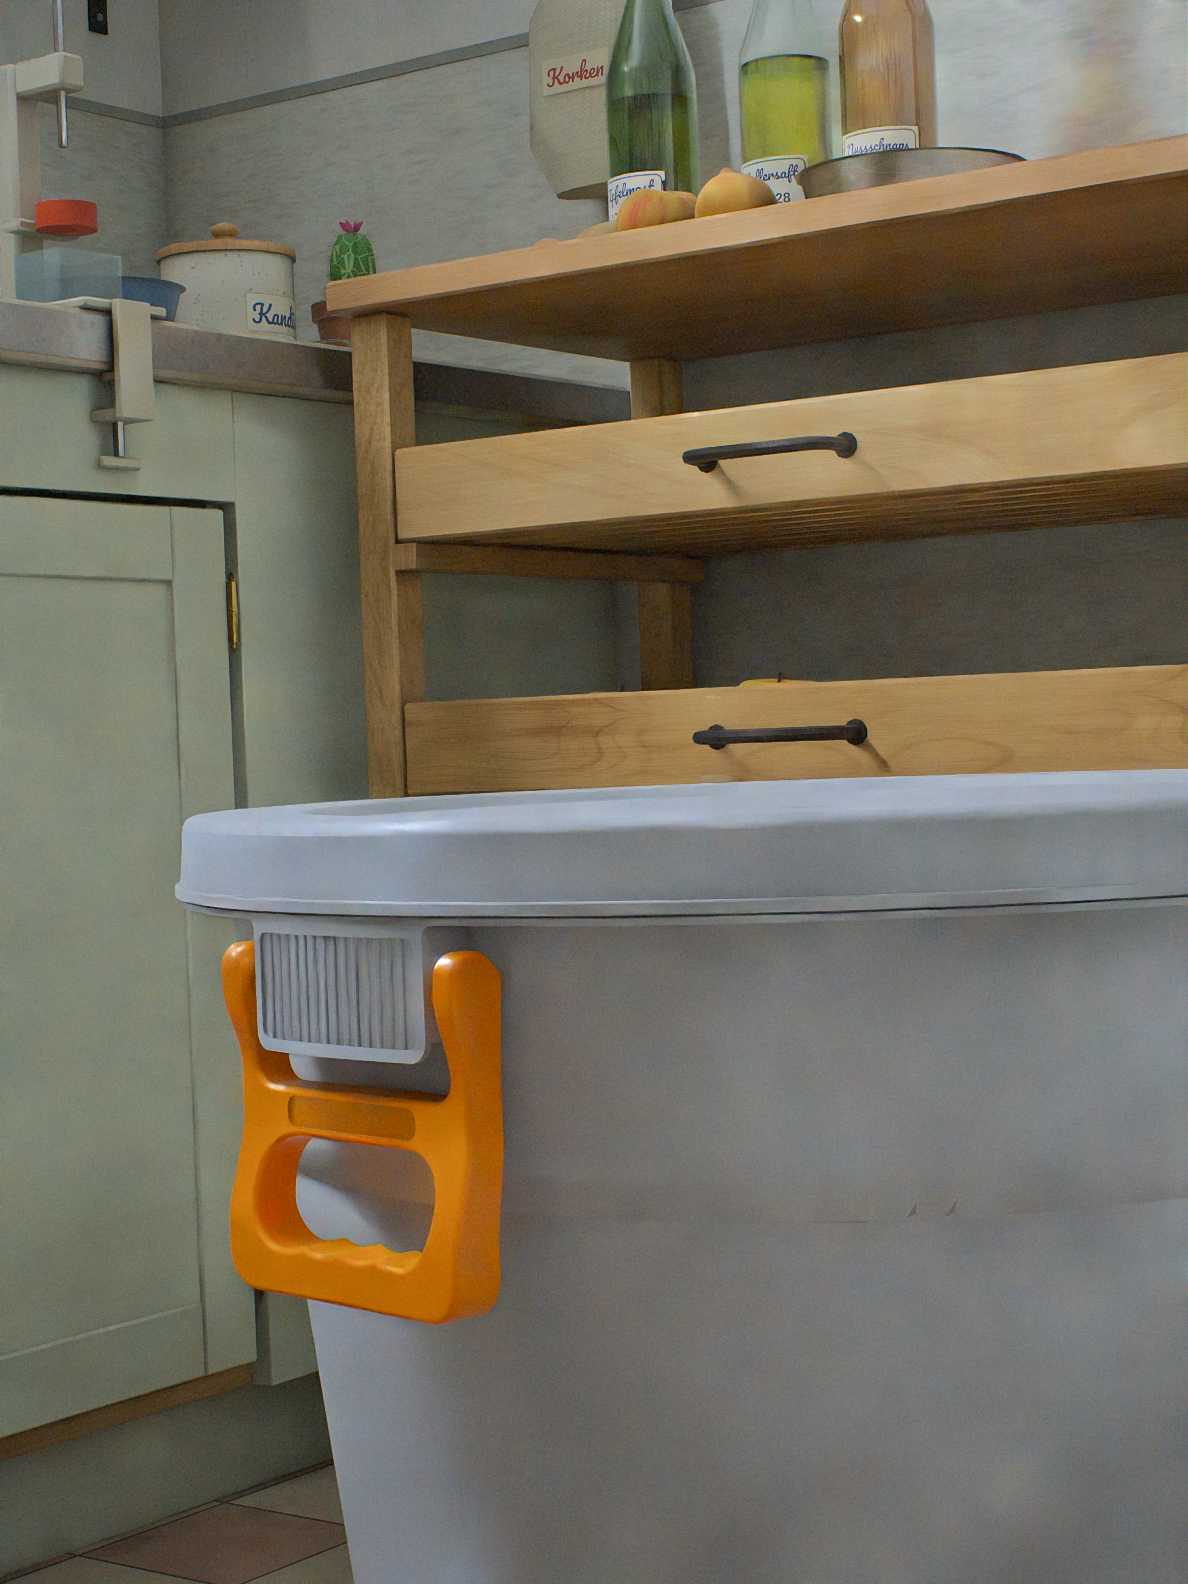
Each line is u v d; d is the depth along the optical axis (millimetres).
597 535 2041
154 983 1943
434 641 2201
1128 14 2099
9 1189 1829
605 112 2291
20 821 1843
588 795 1316
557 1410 940
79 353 1855
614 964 896
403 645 2022
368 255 2256
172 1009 1957
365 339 2022
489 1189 905
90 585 1900
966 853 858
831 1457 909
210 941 1985
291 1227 979
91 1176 1890
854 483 1778
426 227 2519
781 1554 917
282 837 958
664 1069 895
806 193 1874
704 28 2330
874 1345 902
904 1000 880
